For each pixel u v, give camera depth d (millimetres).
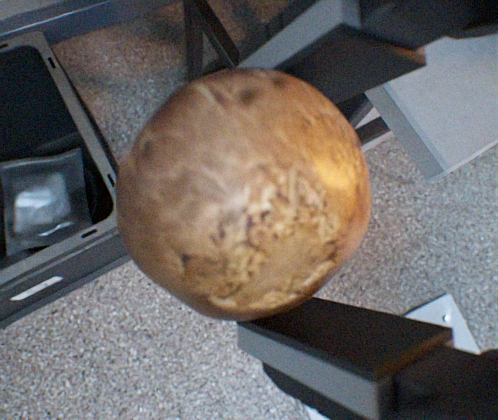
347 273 883
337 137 53
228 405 757
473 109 174
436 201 983
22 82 651
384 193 965
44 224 698
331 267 56
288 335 57
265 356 62
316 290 60
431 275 915
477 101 176
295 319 65
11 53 587
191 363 770
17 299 642
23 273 485
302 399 59
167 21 1025
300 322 63
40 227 698
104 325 766
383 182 975
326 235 51
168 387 750
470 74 181
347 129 56
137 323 777
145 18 1017
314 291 59
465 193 1005
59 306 764
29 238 698
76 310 767
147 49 987
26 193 713
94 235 512
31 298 690
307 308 72
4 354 723
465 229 970
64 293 754
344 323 60
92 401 722
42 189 719
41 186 721
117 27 994
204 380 764
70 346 745
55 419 704
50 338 744
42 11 645
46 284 656
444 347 51
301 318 65
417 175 998
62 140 855
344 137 54
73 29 687
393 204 960
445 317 864
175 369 762
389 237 929
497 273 945
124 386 738
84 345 749
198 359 774
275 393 778
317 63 52
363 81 61
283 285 53
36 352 732
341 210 51
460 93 176
